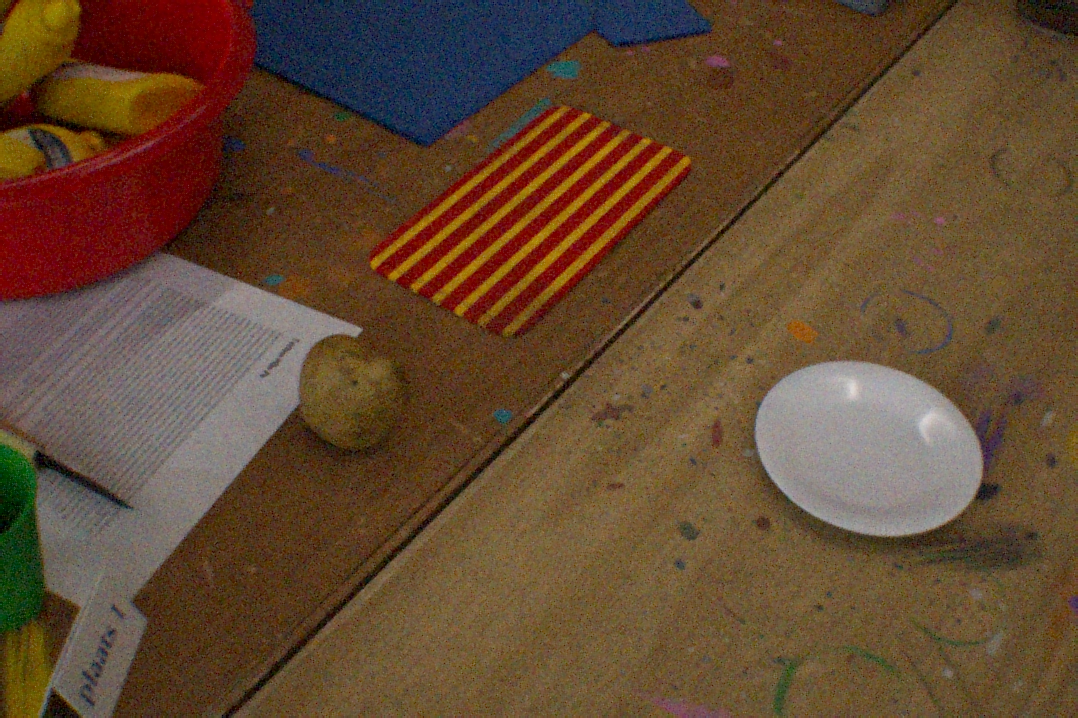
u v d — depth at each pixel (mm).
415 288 1014
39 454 860
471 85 1220
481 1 1333
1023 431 944
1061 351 1008
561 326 998
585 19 1317
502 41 1278
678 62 1276
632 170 1138
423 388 944
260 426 909
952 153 1193
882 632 813
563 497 879
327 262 1037
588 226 1079
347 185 1109
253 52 1011
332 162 1131
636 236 1080
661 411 940
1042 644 810
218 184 1102
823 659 797
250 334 974
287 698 759
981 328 1022
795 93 1249
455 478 886
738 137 1190
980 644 809
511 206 1093
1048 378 985
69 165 881
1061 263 1086
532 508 871
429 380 950
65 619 788
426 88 1212
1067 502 896
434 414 927
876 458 909
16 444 860
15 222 905
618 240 1068
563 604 817
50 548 824
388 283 1023
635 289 1033
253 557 830
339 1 1320
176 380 936
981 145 1205
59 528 836
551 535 856
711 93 1240
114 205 941
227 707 753
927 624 818
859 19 1360
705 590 830
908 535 870
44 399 916
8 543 712
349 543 842
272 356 959
